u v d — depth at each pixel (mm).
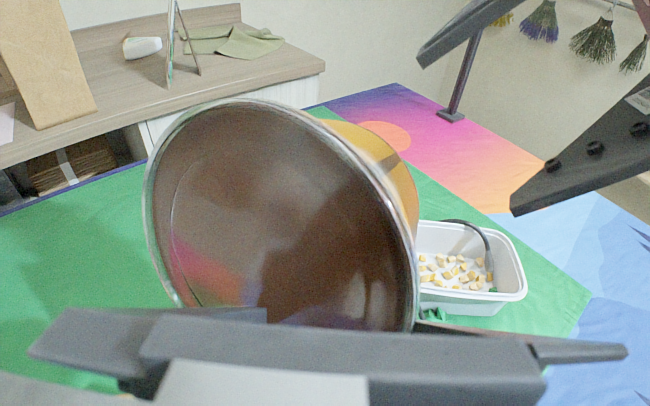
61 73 568
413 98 956
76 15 865
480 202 632
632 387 377
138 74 804
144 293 429
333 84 1781
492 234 483
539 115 2060
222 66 867
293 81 947
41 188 949
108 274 444
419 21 1934
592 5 1565
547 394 371
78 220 511
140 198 562
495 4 83
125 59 856
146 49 878
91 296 415
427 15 1948
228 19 1182
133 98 705
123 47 840
